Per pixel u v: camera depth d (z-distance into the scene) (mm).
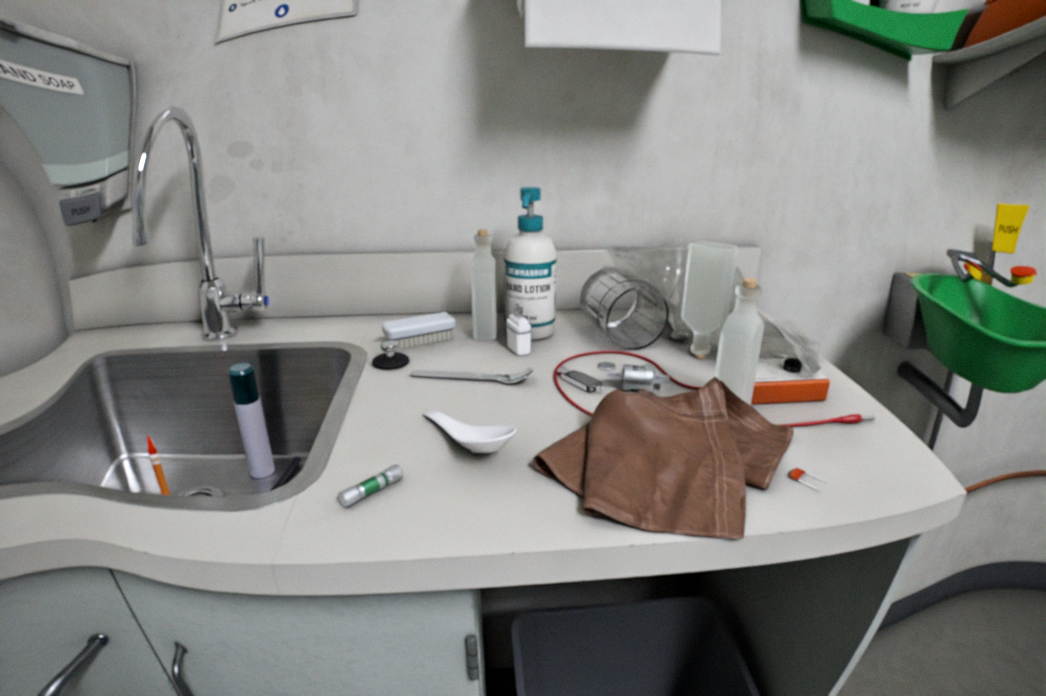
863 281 937
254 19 689
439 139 790
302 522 441
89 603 432
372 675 479
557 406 611
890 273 937
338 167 791
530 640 955
